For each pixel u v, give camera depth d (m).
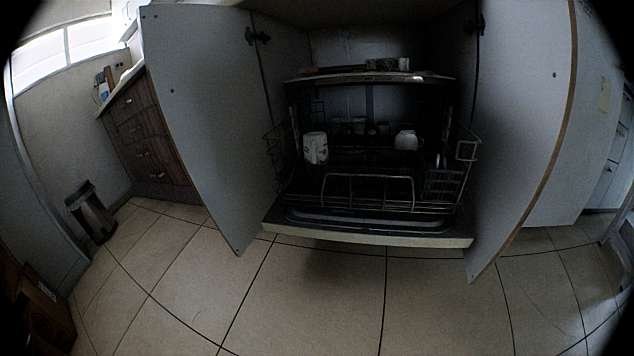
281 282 0.597
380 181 0.512
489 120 0.320
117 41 0.764
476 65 0.335
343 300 0.519
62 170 0.591
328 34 0.847
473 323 0.346
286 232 0.491
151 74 0.228
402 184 0.503
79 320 0.297
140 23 0.161
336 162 0.631
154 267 0.660
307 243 0.730
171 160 0.862
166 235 0.843
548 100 0.120
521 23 0.113
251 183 0.557
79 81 0.578
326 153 0.578
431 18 0.520
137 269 0.642
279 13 0.488
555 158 0.129
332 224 0.454
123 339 0.335
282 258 0.683
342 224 0.453
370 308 0.482
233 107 0.442
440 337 0.353
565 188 0.305
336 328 0.448
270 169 0.638
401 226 0.417
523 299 0.318
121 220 1.013
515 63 0.176
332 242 0.718
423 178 0.402
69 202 0.550
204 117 0.368
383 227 0.425
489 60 0.264
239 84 0.441
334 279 0.586
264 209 0.635
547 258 0.370
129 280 0.582
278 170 0.683
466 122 0.457
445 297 0.448
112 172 1.095
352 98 0.929
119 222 0.994
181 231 0.861
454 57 0.451
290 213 0.511
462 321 0.366
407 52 0.787
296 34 0.714
